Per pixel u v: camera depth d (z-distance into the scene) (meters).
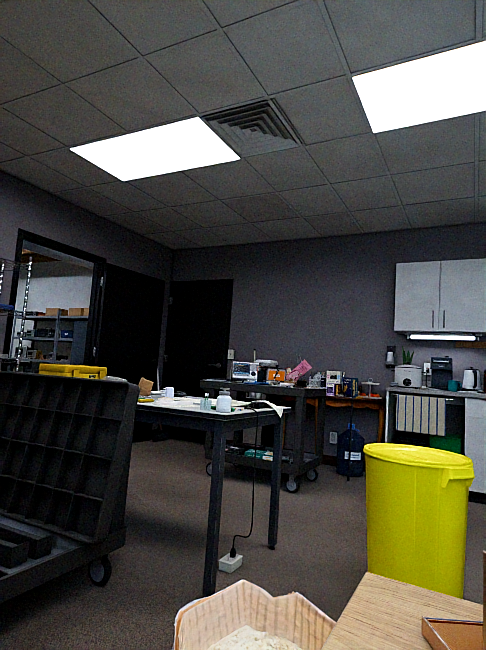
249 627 0.778
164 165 3.593
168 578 1.986
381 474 1.679
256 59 2.332
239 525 2.716
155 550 2.272
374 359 4.690
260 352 5.326
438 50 2.190
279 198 4.119
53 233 4.413
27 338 8.184
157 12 2.078
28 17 2.174
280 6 1.993
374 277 4.800
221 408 1.889
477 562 2.434
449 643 0.334
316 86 2.513
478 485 3.627
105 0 2.036
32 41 2.331
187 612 0.699
